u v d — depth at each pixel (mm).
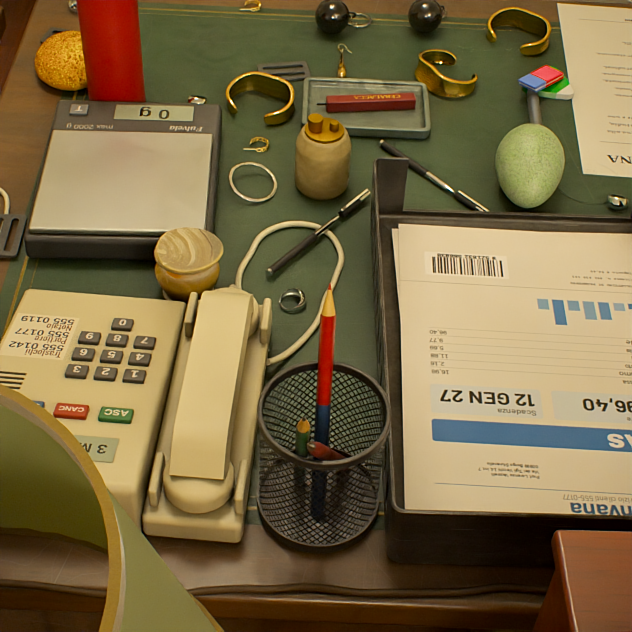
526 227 945
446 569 714
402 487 753
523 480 753
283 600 697
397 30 1162
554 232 934
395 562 716
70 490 449
